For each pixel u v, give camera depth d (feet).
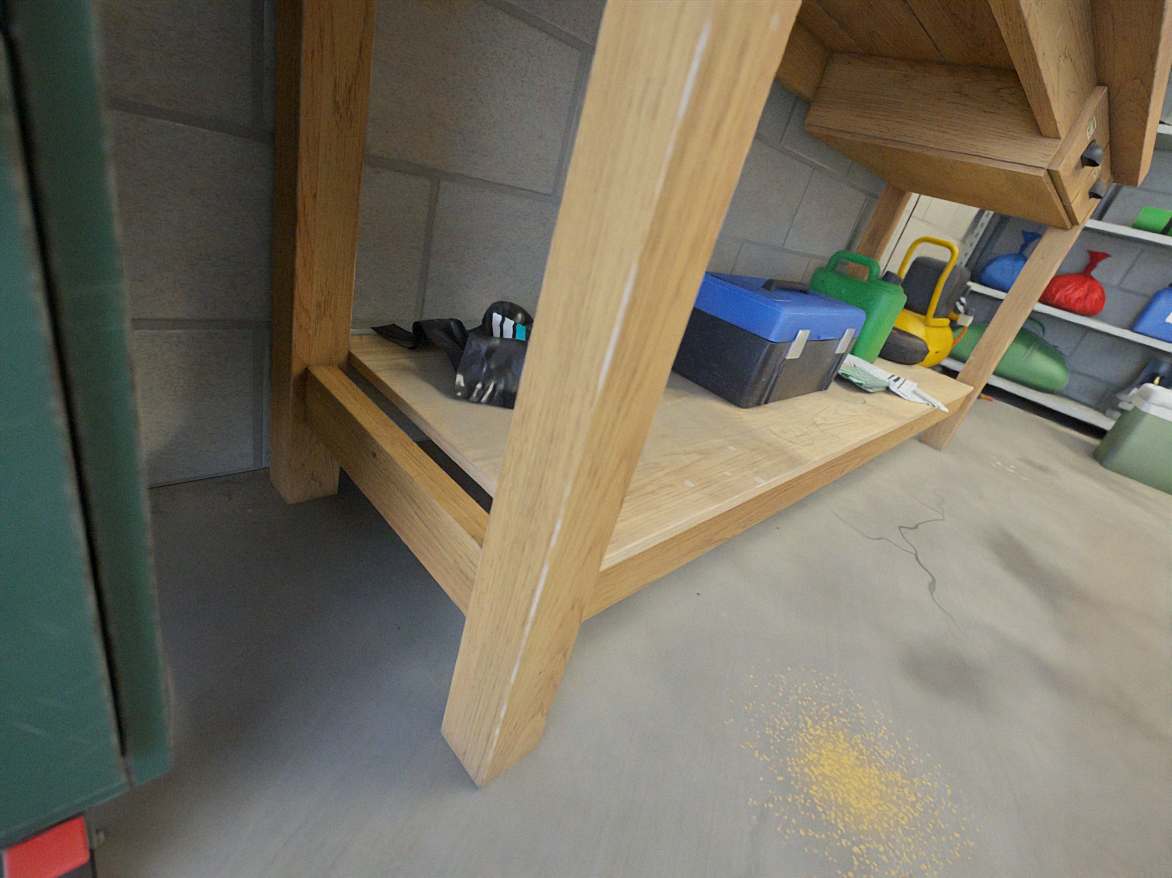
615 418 1.159
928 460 5.548
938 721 2.393
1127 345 9.310
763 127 4.102
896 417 3.768
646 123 0.911
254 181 2.087
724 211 1.070
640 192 0.939
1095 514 5.453
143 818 1.372
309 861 1.384
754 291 2.955
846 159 5.229
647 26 0.884
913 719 2.364
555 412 1.166
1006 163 3.239
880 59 3.572
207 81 1.864
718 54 0.858
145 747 1.049
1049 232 5.055
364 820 1.494
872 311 4.744
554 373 1.151
